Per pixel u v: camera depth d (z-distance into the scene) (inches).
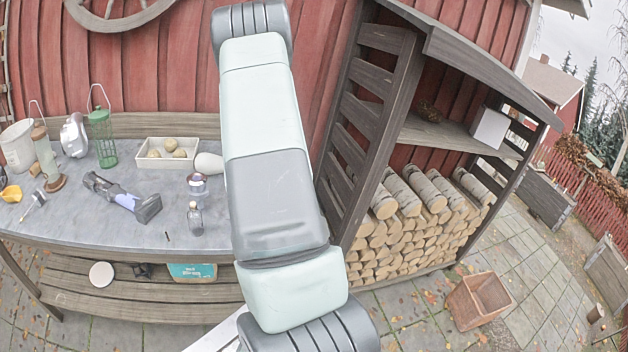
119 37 24.39
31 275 27.08
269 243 6.80
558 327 45.53
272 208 7.39
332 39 36.10
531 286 64.07
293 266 6.83
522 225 101.84
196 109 36.30
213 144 37.66
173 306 33.67
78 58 22.67
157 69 30.03
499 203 53.13
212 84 34.20
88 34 21.66
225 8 8.96
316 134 45.10
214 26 8.72
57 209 17.45
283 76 8.69
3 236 11.89
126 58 27.21
